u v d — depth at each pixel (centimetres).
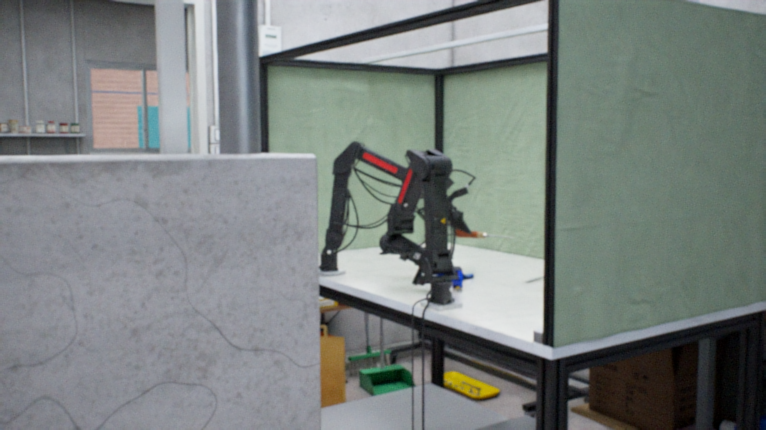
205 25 371.8
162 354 57.8
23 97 695.7
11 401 52.0
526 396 384.6
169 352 58.1
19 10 688.2
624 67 162.2
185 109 69.4
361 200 308.3
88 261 54.2
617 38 160.4
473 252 298.6
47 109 708.0
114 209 54.9
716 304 189.5
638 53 165.1
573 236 157.3
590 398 319.4
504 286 226.3
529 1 158.0
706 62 179.3
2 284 51.1
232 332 60.9
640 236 170.0
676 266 178.8
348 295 231.3
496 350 175.0
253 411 62.5
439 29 453.1
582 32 154.1
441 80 323.0
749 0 298.0
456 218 238.4
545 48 393.7
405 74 316.0
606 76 159.7
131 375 56.6
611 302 165.9
